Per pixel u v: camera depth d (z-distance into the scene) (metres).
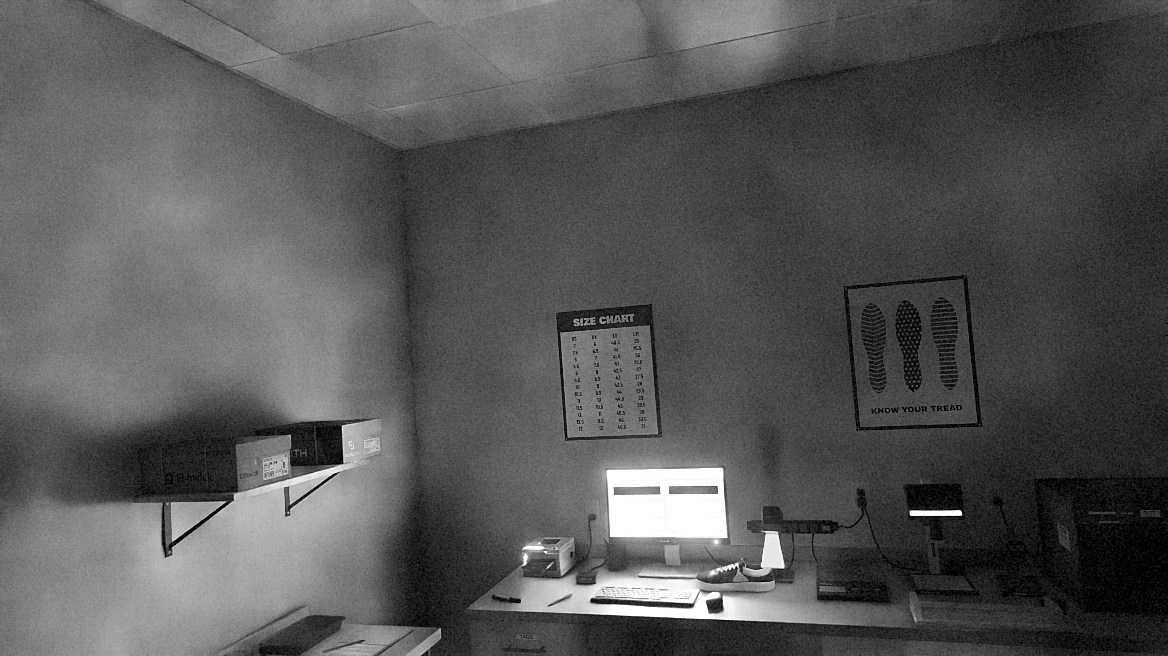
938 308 2.893
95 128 2.082
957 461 2.874
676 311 3.222
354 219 3.244
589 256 3.350
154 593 2.139
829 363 3.025
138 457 2.115
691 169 3.216
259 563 2.537
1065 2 2.551
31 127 1.911
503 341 3.470
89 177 2.051
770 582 2.680
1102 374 2.737
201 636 2.284
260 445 2.100
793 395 3.065
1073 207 2.777
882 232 2.975
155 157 2.266
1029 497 2.799
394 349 3.467
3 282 1.812
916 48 2.850
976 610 2.345
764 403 3.100
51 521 1.875
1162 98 2.703
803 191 3.071
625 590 2.745
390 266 3.494
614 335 3.289
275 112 2.807
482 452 3.489
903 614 2.381
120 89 2.170
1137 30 2.731
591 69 2.806
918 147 2.942
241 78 2.649
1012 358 2.826
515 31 2.446
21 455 1.819
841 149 3.030
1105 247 2.743
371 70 2.680
